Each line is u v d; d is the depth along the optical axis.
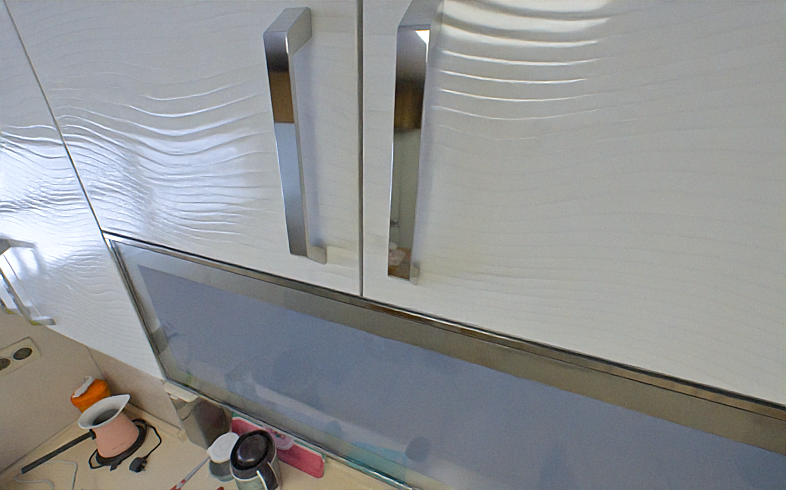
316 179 0.260
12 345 0.872
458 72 0.190
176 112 0.286
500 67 0.181
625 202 0.186
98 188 0.383
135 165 0.339
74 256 0.483
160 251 0.390
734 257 0.178
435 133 0.210
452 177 0.218
